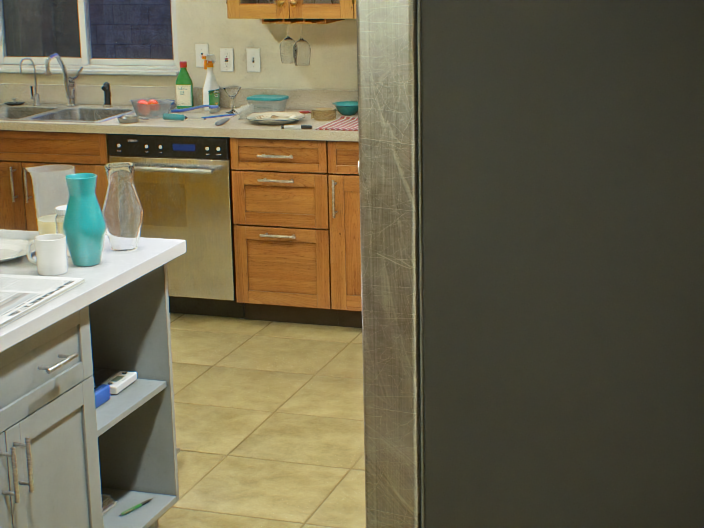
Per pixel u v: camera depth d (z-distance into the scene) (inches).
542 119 59.37
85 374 139.84
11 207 261.20
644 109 57.90
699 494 61.09
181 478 182.73
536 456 63.11
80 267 146.14
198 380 221.56
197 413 206.72
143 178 250.26
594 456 62.22
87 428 140.89
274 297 247.83
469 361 63.05
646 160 58.38
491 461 63.88
